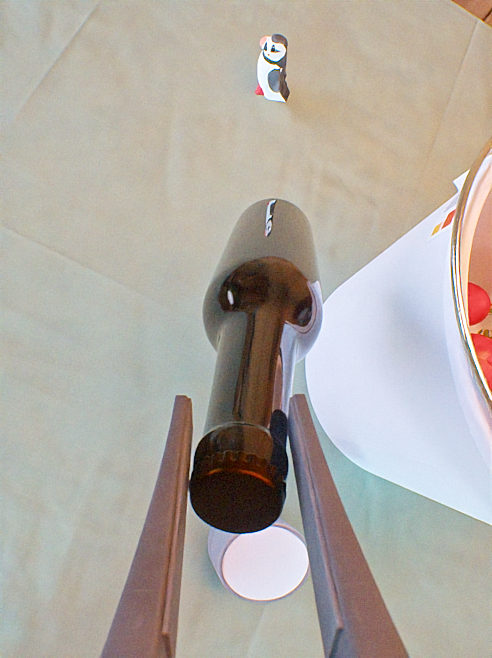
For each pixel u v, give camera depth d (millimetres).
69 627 405
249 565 388
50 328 452
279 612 450
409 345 285
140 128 517
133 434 451
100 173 495
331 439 491
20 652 393
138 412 456
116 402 453
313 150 566
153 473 448
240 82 560
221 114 545
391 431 333
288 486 477
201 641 429
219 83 553
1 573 401
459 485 283
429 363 264
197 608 434
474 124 639
